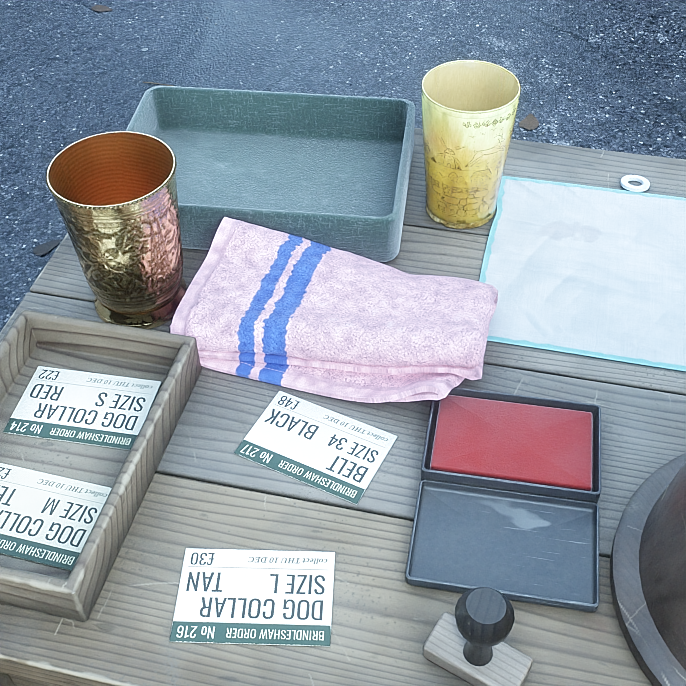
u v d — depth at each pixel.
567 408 0.638
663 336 0.695
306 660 0.530
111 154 0.686
